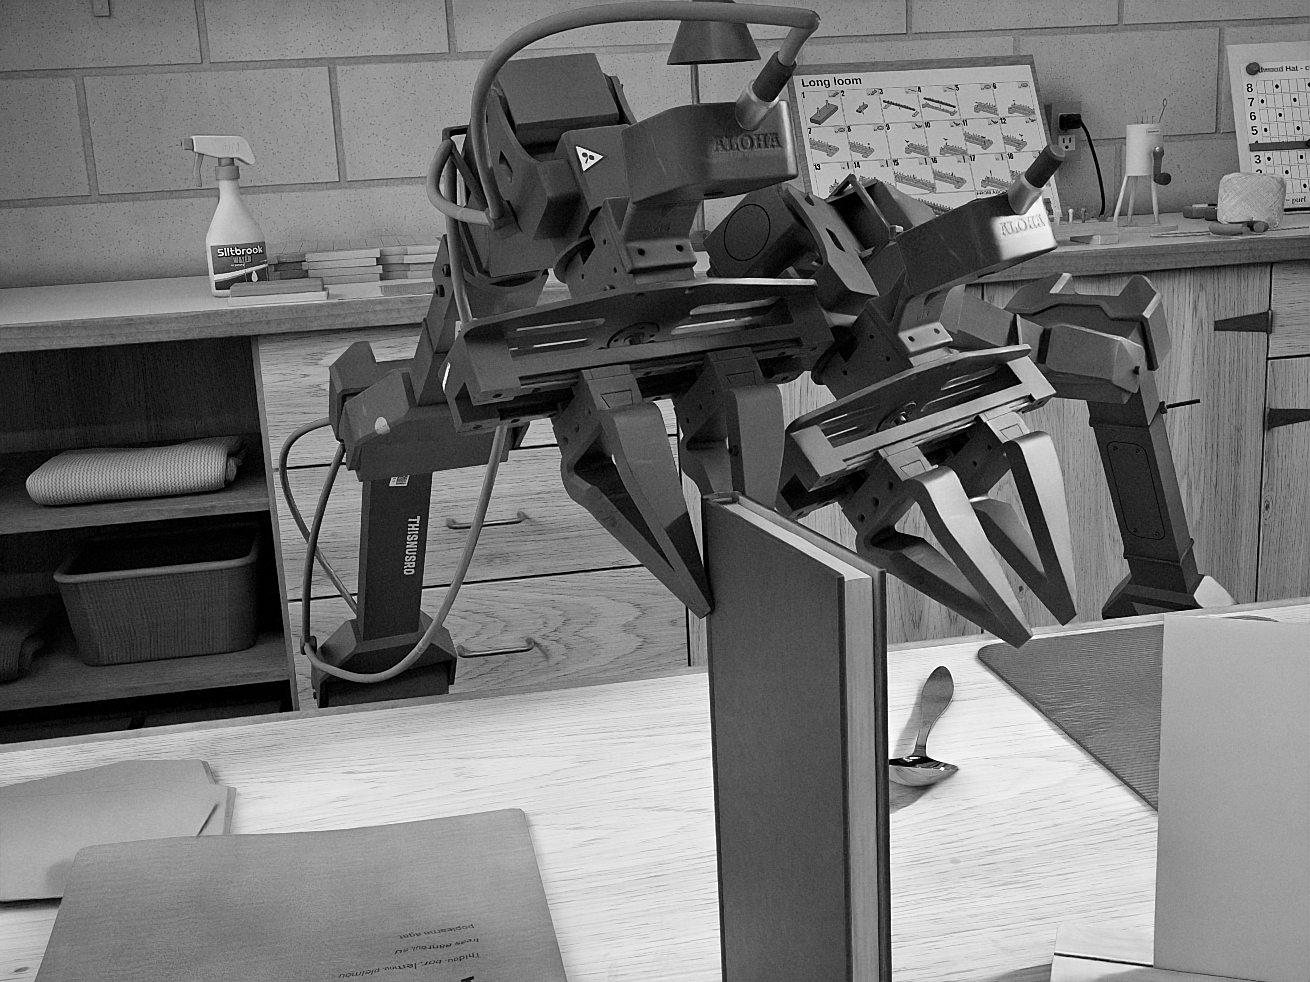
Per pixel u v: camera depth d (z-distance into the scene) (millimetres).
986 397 637
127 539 2319
